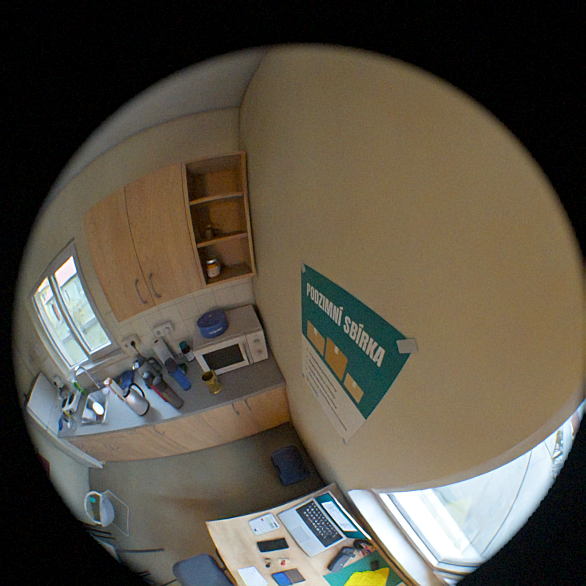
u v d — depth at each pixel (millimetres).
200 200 535
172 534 502
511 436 52
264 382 1060
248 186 599
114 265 452
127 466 913
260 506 1002
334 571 242
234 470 1262
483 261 72
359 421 327
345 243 219
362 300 229
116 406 754
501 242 51
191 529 643
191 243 635
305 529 488
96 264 374
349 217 191
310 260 328
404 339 177
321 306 345
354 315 254
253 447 1474
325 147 154
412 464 191
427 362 154
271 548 385
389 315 191
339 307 286
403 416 203
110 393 823
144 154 293
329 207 216
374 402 263
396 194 117
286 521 525
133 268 528
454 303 110
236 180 700
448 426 131
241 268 952
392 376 210
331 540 425
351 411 350
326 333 360
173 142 351
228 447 1447
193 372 1101
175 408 862
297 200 287
